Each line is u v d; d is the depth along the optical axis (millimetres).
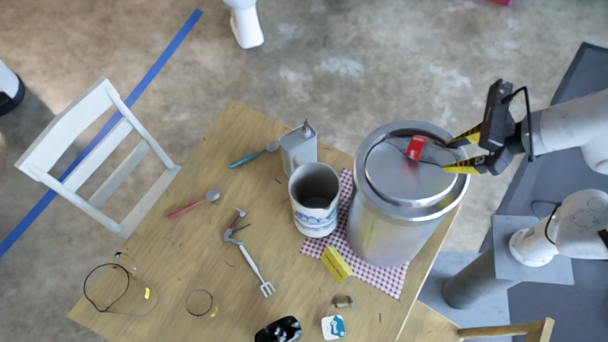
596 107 654
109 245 2108
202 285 1246
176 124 2338
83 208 1461
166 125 2337
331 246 1274
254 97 2384
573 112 676
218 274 1256
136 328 1210
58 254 2100
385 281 1231
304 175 1172
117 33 2551
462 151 921
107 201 2190
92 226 2145
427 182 884
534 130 716
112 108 2380
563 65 2371
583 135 678
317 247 1274
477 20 2499
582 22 2457
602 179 2135
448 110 2310
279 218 1312
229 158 1391
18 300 2029
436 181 884
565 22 2463
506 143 759
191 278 1254
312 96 2375
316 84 2401
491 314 1918
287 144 1208
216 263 1268
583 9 2485
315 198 1322
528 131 722
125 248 1294
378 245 1079
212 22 2566
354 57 2453
